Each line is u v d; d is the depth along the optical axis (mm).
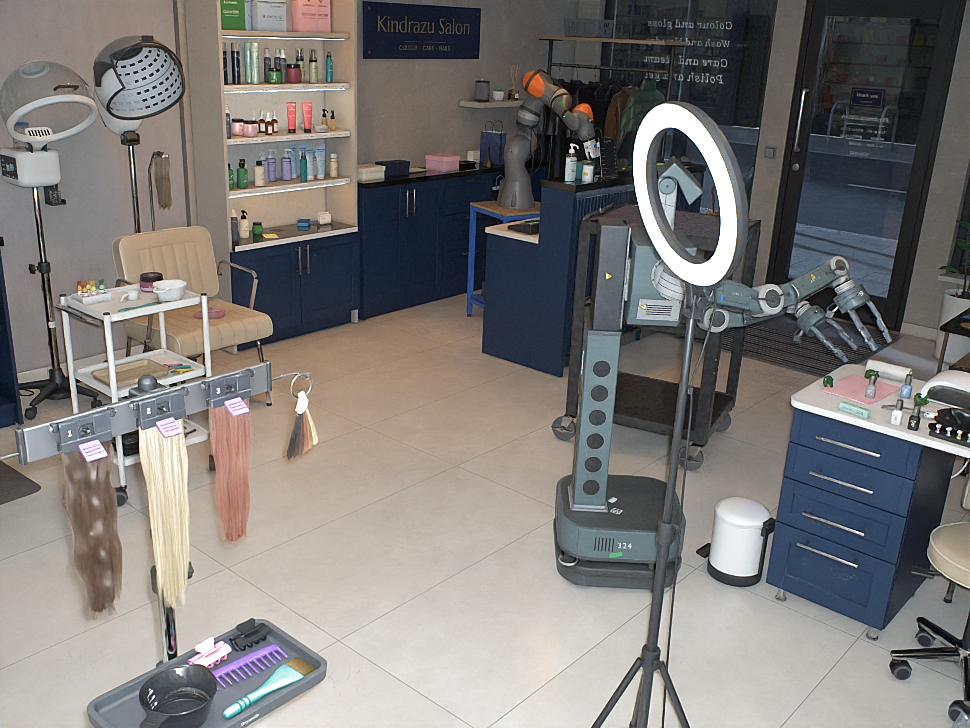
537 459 4323
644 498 3439
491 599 3252
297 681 1729
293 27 5430
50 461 4106
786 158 6703
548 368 5378
